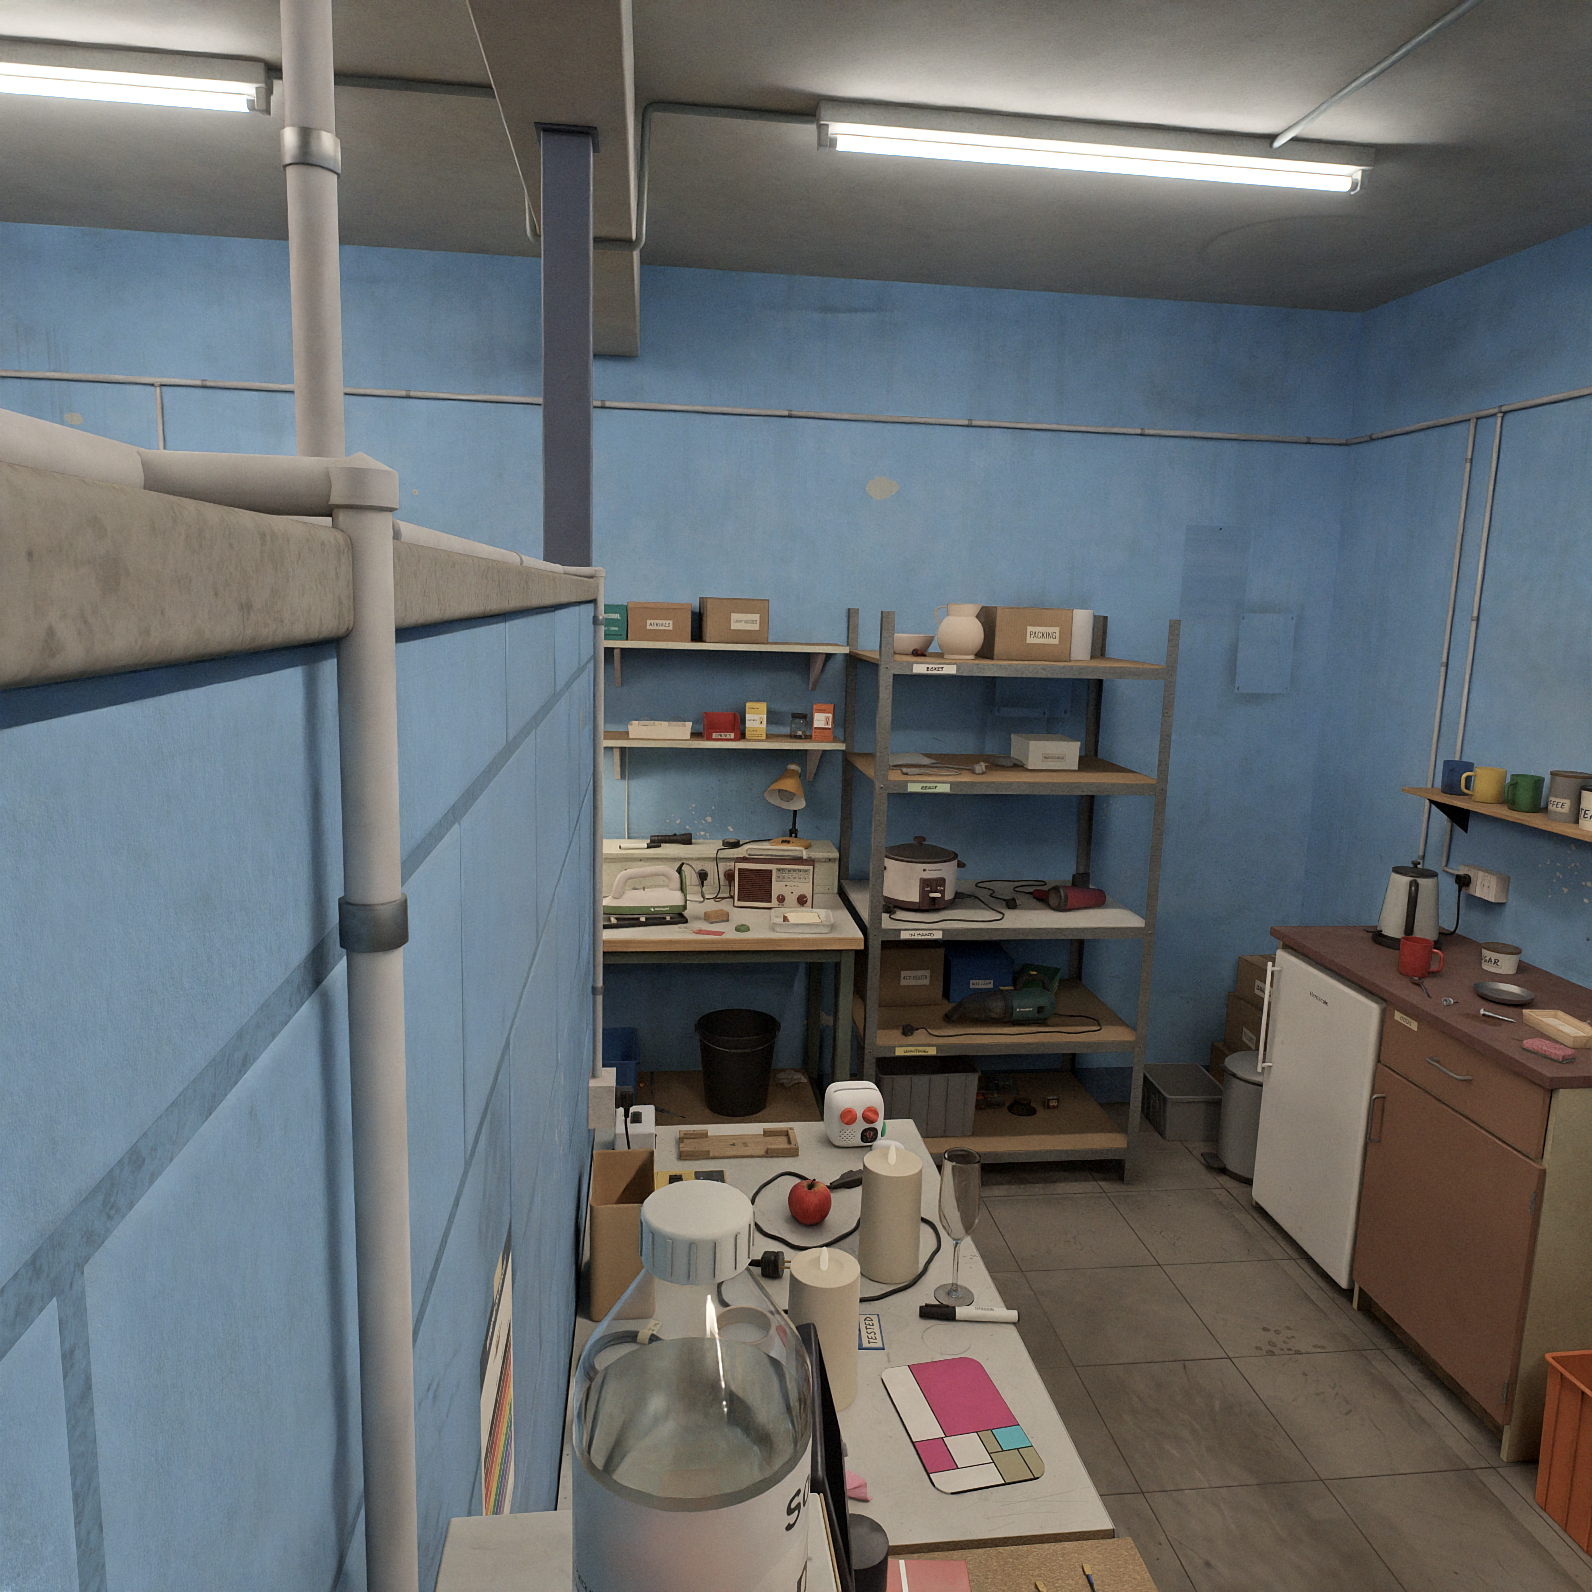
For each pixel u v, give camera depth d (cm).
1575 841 302.2
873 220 314.5
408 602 38.7
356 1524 38.9
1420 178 272.0
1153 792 350.6
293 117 47.1
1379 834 383.2
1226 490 399.5
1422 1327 278.9
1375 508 387.1
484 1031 67.9
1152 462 394.7
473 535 371.0
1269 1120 347.3
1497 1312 254.5
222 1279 25.8
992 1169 378.5
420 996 48.1
